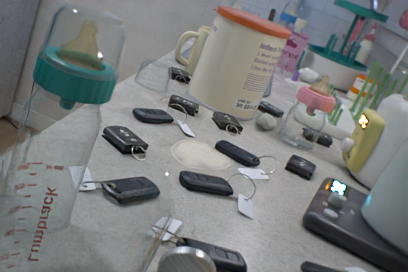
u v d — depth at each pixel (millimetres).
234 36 869
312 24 2386
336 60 1517
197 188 589
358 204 661
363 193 706
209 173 652
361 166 802
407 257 563
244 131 861
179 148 694
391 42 1850
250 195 631
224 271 453
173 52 1257
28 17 2636
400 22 1890
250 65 875
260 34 857
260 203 620
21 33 2634
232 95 894
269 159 775
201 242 470
